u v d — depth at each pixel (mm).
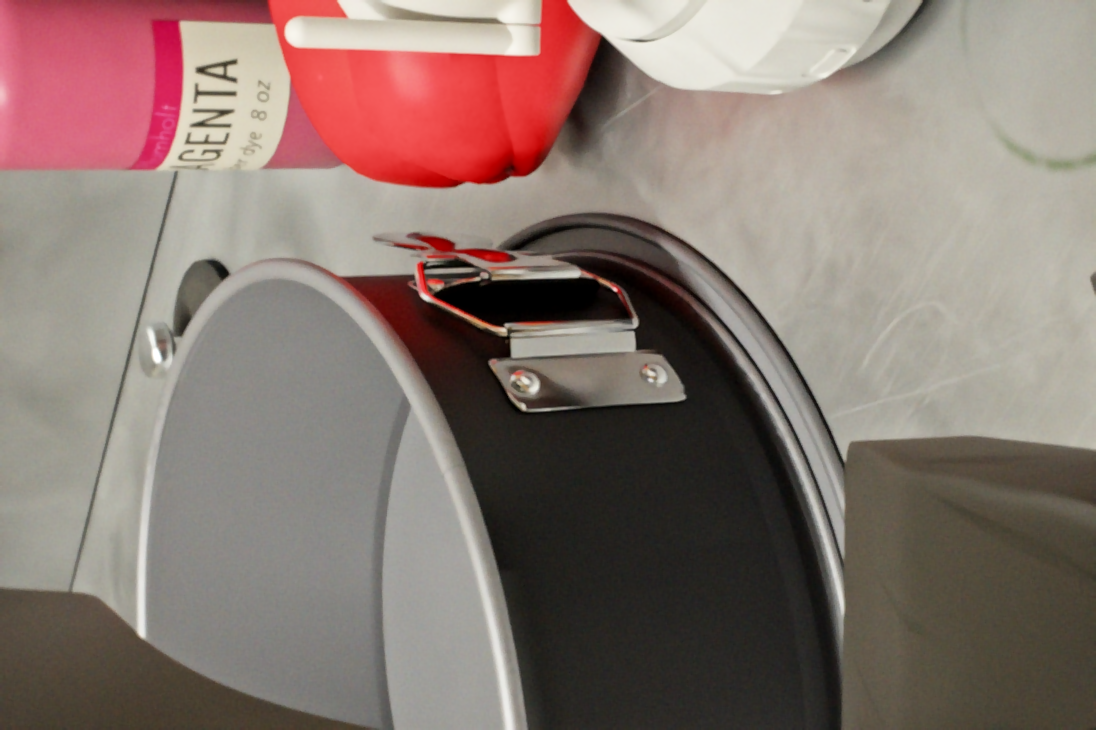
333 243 598
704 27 348
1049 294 342
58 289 727
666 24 350
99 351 759
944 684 144
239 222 663
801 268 403
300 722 96
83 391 770
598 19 365
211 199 685
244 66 540
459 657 517
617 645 367
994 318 355
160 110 531
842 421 394
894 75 375
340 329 494
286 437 522
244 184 658
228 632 533
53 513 813
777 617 387
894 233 377
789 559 392
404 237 455
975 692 141
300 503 536
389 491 551
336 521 544
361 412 528
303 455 528
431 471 526
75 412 777
